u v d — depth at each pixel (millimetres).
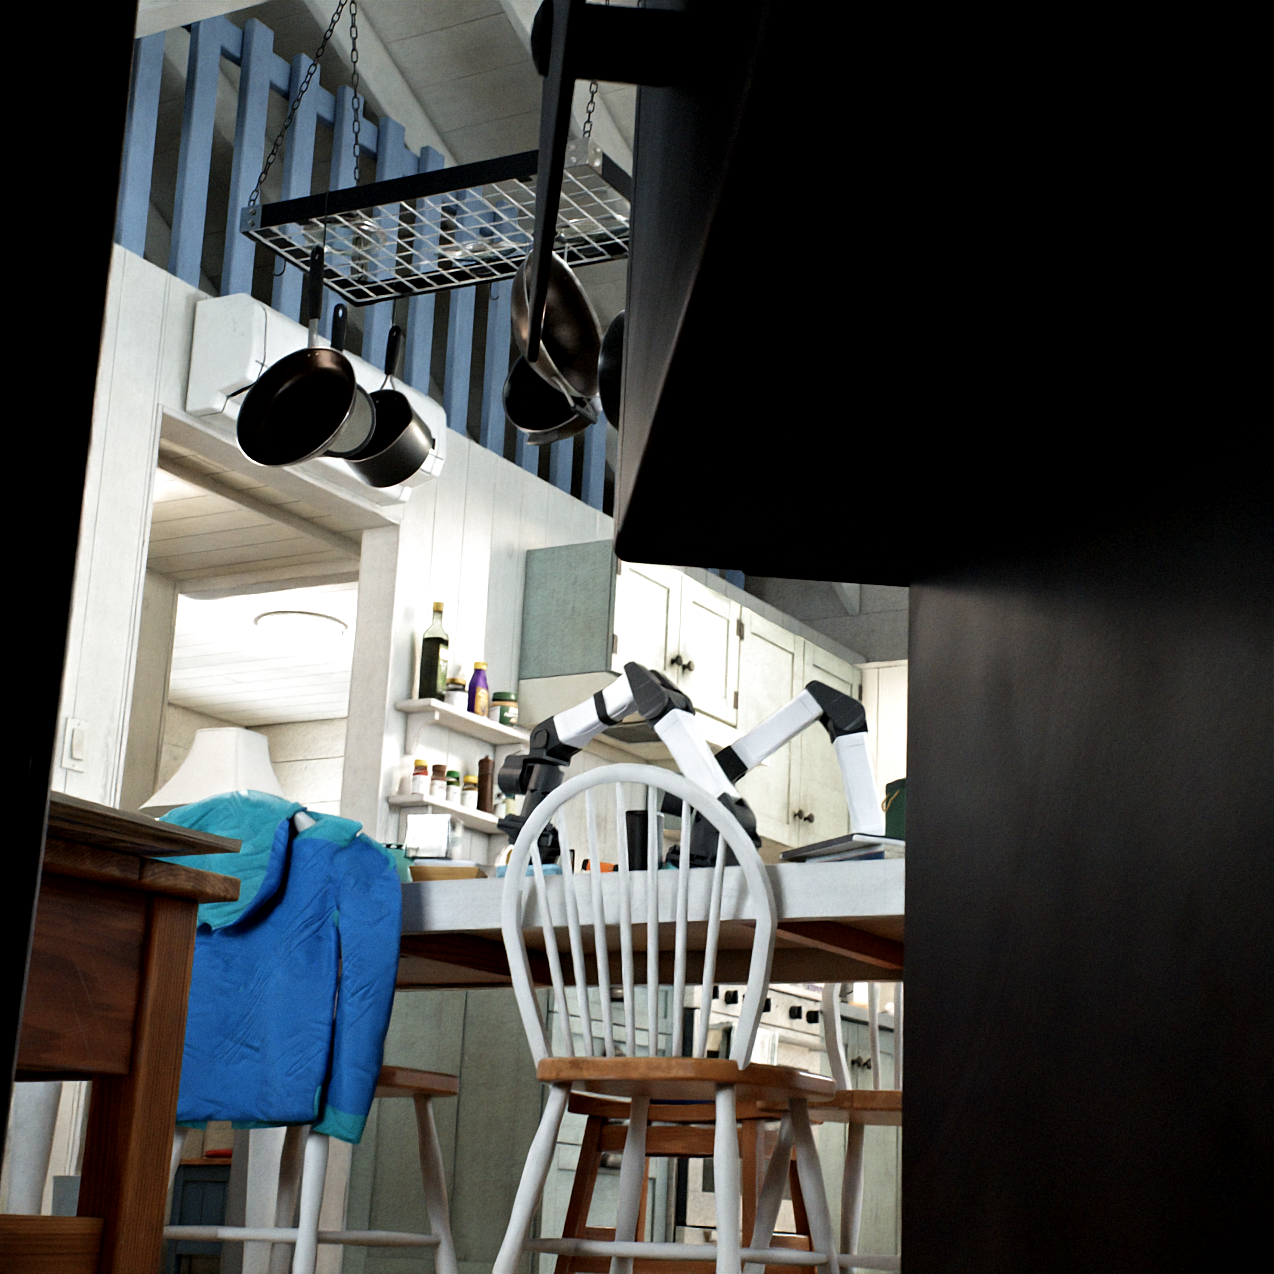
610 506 9160
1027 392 329
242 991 3954
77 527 214
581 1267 4432
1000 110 250
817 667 7798
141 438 5464
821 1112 4113
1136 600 267
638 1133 3905
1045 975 296
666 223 347
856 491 375
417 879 4004
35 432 209
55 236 214
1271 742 221
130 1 227
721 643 7219
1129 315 279
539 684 6722
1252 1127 220
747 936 4267
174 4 5176
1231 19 231
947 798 360
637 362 389
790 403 338
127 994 2191
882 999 7743
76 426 215
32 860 205
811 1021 6757
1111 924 269
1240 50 236
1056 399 310
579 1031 5801
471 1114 5753
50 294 213
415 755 6288
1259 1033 219
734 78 262
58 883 2132
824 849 3605
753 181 268
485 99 7728
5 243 207
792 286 297
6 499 205
